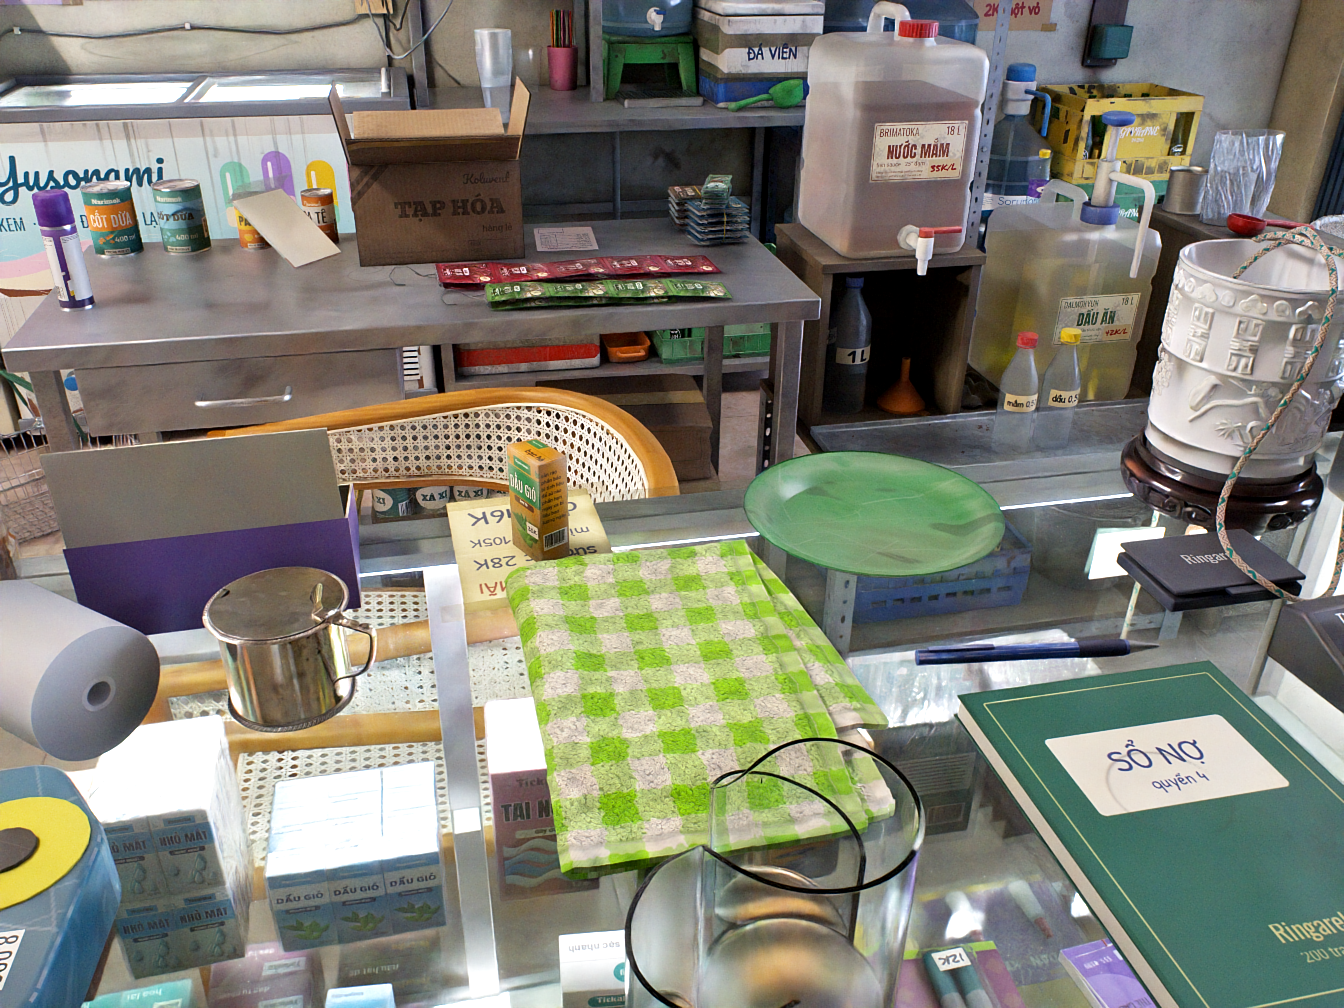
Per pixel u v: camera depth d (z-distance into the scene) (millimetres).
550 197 3464
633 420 1374
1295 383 669
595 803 506
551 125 2777
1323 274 744
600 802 506
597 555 680
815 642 619
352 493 719
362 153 1689
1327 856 478
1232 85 3774
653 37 3033
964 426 2092
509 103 3001
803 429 2084
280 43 3102
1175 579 669
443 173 1768
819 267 1931
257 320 1582
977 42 3518
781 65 2929
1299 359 684
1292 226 2104
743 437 3036
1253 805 505
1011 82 3414
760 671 587
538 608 626
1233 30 3681
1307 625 594
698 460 1947
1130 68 3668
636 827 498
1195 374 722
